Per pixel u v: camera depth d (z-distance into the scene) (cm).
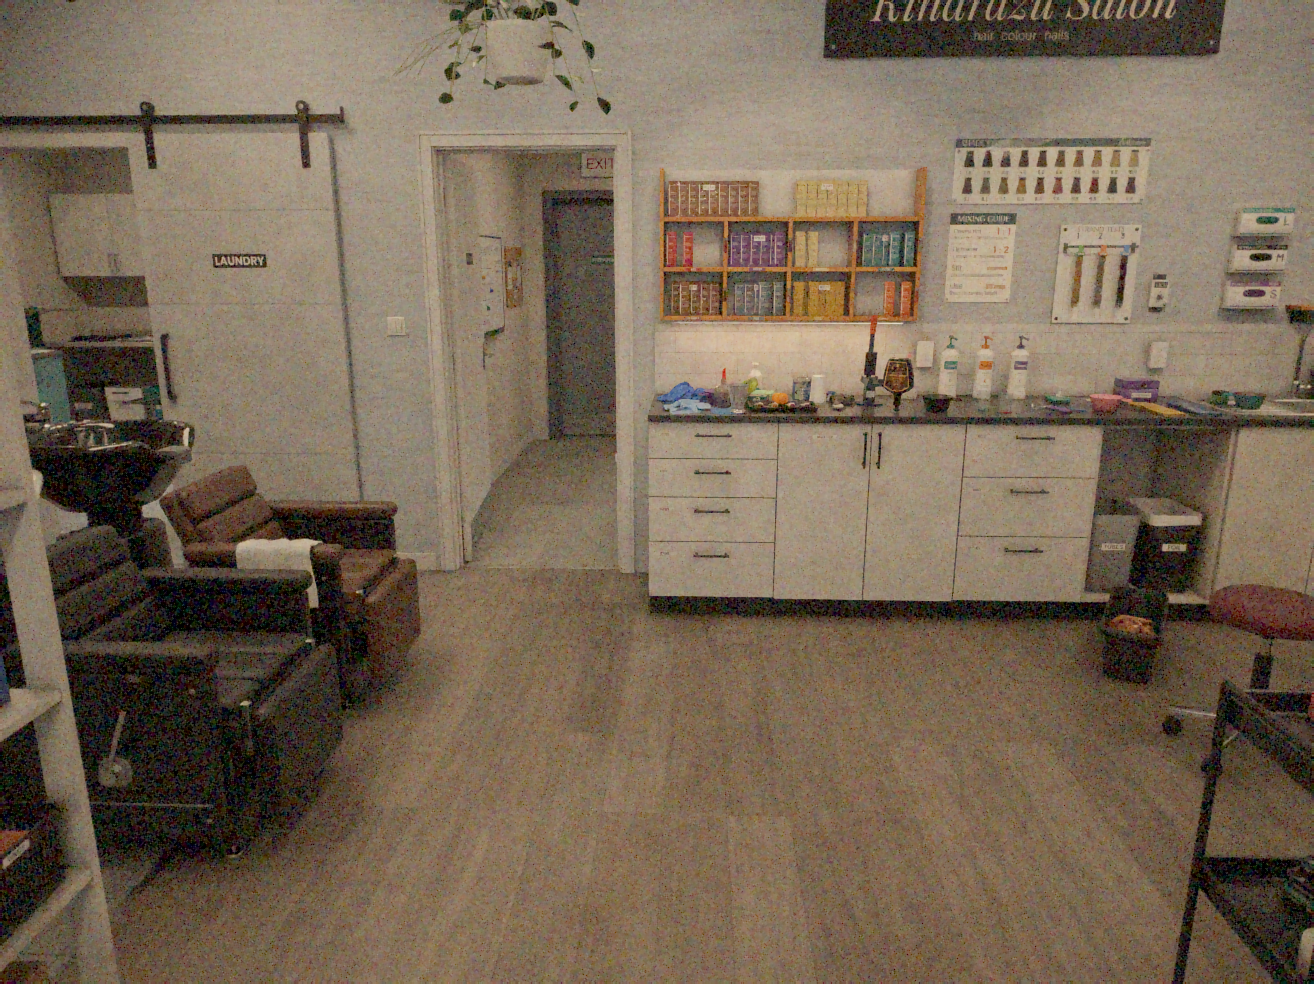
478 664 360.8
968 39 398.2
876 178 415.9
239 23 412.3
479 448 513.9
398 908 224.7
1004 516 389.1
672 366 440.5
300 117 414.6
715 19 403.4
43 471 302.8
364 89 416.8
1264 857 160.8
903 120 410.1
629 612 414.2
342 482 456.4
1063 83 403.5
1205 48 395.0
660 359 440.0
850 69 405.9
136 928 218.0
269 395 447.2
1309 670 354.9
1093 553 400.1
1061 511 387.5
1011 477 385.9
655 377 442.2
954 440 382.1
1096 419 375.7
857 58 404.7
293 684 249.1
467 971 204.7
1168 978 202.6
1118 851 246.2
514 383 736.1
